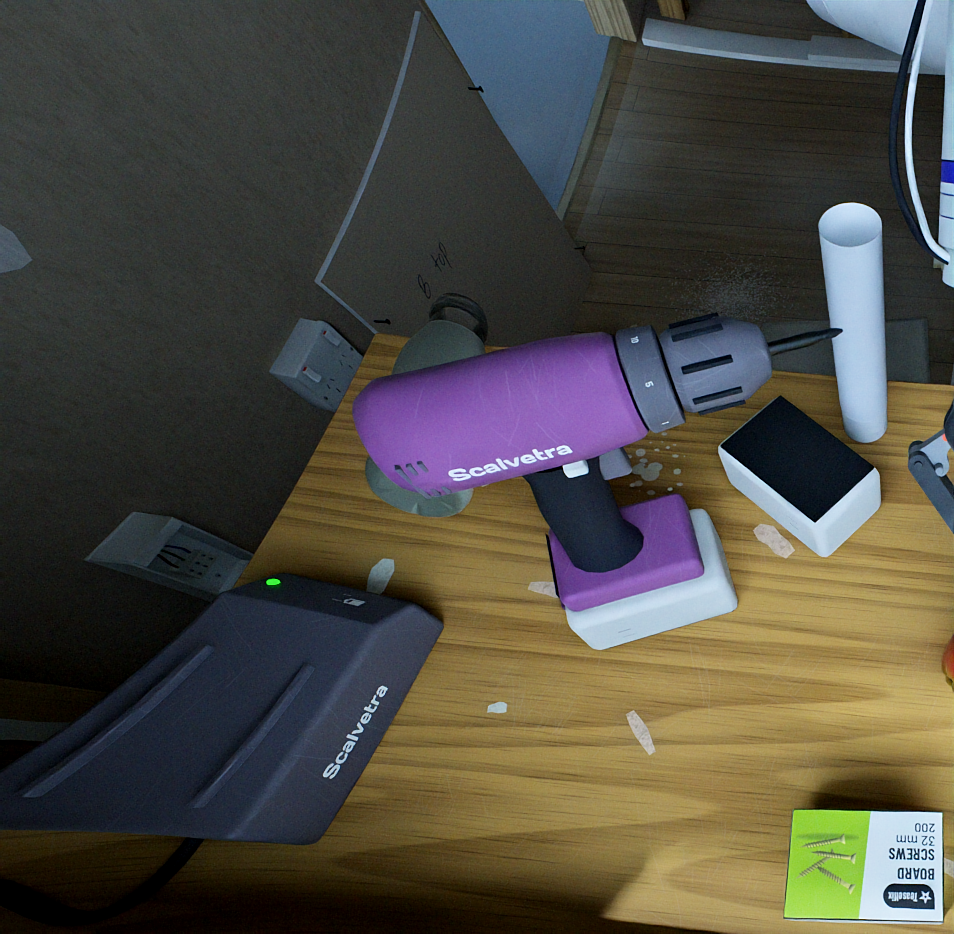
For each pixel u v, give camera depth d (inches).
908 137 13.80
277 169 45.64
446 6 84.68
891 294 69.83
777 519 22.34
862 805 19.51
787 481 20.99
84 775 17.92
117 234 39.80
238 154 44.19
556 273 66.16
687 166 77.29
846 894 16.85
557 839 19.29
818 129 79.39
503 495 23.59
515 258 61.24
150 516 39.24
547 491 15.94
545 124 79.57
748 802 19.59
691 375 14.26
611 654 21.36
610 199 75.41
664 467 23.96
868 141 78.55
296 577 20.67
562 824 19.44
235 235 43.39
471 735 20.45
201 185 42.58
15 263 37.48
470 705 20.79
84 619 38.42
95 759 18.05
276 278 44.82
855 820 17.50
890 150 14.02
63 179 38.97
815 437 21.60
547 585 22.25
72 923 18.75
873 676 20.97
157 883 18.78
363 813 19.64
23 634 37.27
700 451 24.20
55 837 19.73
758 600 22.00
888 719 20.45
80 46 40.54
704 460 24.06
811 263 71.56
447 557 22.71
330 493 23.67
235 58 45.13
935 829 17.39
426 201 53.47
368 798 19.80
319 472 23.99
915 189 13.89
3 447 36.70
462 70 58.73
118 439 38.99
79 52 40.45
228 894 18.99
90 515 38.32
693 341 14.18
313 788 18.68
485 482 14.54
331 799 19.25
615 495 23.55
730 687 20.90
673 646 21.43
